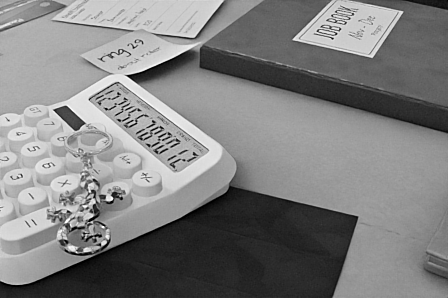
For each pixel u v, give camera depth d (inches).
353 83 19.30
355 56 20.78
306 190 16.03
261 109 19.32
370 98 19.10
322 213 15.24
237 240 14.38
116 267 13.54
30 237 12.89
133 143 16.16
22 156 15.38
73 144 15.80
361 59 20.61
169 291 13.01
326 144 17.81
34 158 15.28
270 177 16.46
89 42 23.07
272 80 20.41
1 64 21.49
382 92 18.86
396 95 18.73
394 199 15.80
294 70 19.89
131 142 16.20
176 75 21.03
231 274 13.47
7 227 13.02
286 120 18.83
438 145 17.91
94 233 12.82
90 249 12.40
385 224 14.99
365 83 19.22
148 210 14.30
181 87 20.35
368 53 20.98
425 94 18.76
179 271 13.51
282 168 16.80
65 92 19.92
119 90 18.10
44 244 13.15
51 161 15.07
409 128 18.64
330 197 15.81
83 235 12.75
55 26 24.26
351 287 13.26
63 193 14.11
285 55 20.68
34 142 15.75
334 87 19.49
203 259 13.83
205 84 20.56
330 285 13.26
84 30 23.97
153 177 14.63
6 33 23.67
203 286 13.16
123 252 13.94
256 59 20.50
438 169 16.92
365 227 14.89
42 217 13.33
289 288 13.17
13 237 12.77
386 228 14.87
